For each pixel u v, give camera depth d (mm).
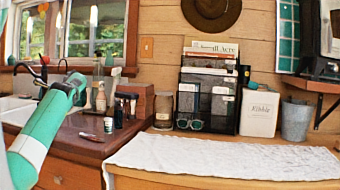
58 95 516
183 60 1181
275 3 1071
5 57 1597
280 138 1038
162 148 880
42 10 1468
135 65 1301
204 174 671
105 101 1213
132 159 763
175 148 886
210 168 712
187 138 995
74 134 858
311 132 1127
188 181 662
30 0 1541
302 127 963
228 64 1121
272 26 1099
